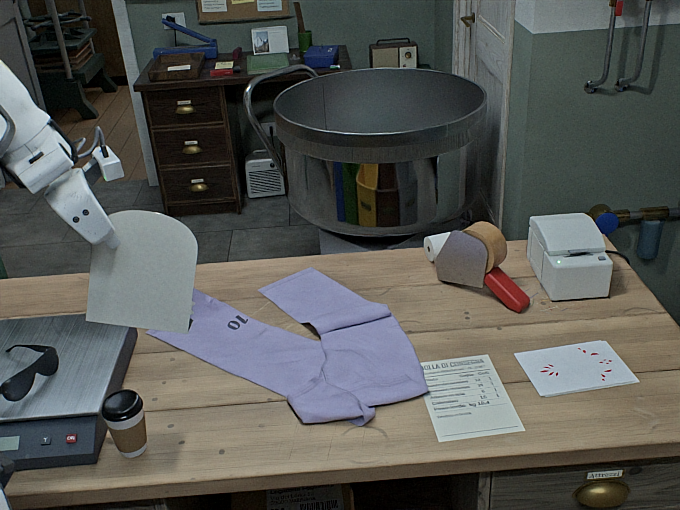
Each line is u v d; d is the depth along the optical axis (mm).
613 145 2412
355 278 1648
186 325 1081
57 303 1628
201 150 3715
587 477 1223
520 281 1597
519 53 2374
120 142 5018
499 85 2929
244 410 1280
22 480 1164
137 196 4197
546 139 2389
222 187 3827
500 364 1350
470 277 1537
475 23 3214
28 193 4327
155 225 1042
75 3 5912
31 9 5917
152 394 1332
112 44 6090
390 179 2556
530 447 1163
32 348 1317
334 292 1596
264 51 3873
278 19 3891
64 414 1194
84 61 5651
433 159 2558
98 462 1189
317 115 3186
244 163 4260
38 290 1682
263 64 3615
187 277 1063
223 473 1152
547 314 1482
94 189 4323
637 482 1237
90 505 1194
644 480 1236
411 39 3982
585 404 1243
